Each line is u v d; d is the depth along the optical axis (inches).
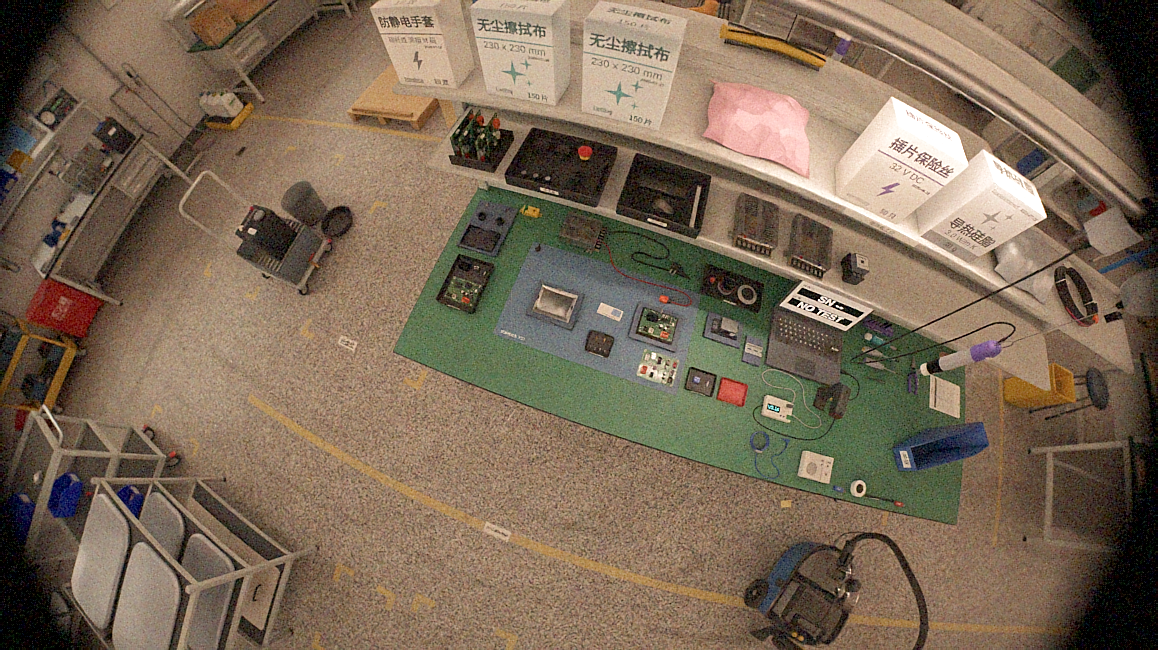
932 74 8.49
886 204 22.50
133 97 79.71
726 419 45.44
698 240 35.89
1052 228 98.75
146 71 80.11
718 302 50.94
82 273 80.88
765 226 34.23
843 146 26.34
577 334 49.33
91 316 81.69
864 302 33.30
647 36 19.04
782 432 44.64
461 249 53.86
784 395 46.33
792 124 23.32
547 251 53.53
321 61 124.88
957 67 7.89
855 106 27.16
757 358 47.58
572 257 53.19
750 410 45.76
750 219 34.48
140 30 71.12
